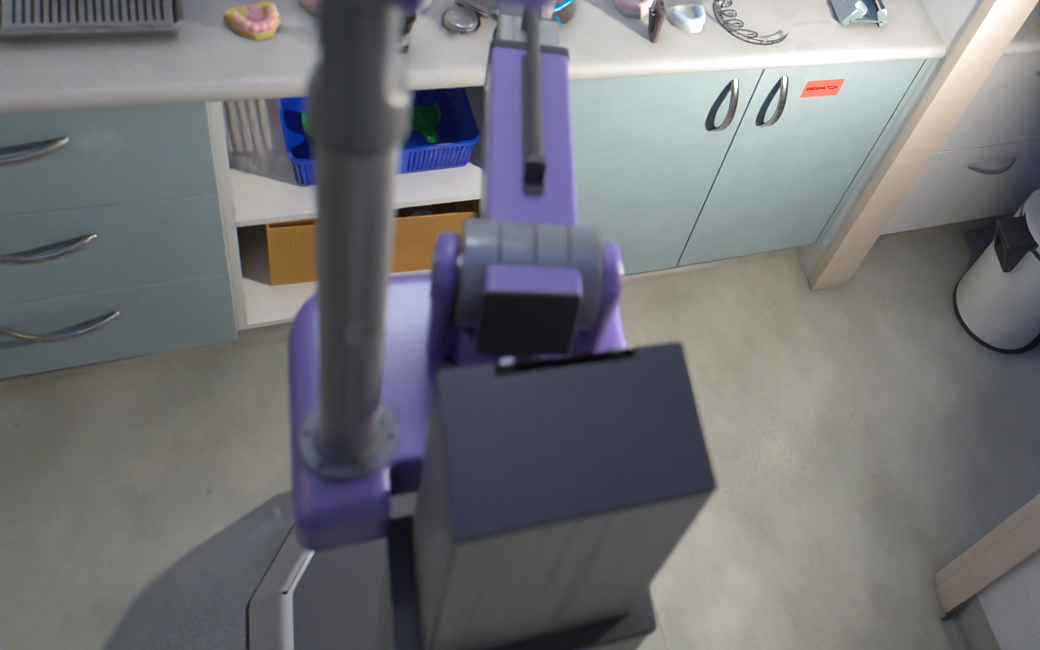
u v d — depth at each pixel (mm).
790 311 2629
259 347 2083
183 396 1977
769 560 2220
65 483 1821
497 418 879
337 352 864
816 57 1934
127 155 1476
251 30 1476
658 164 2042
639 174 2043
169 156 1510
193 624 1770
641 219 2184
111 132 1431
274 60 1480
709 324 2515
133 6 1422
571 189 1138
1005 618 2130
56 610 1711
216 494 1899
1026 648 2080
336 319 825
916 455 2516
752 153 2150
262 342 2091
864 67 2059
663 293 2518
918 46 2062
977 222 3068
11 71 1323
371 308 828
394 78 653
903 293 2806
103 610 1734
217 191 1608
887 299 2772
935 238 2973
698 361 2443
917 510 2427
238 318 1927
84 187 1492
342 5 574
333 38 589
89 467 1849
